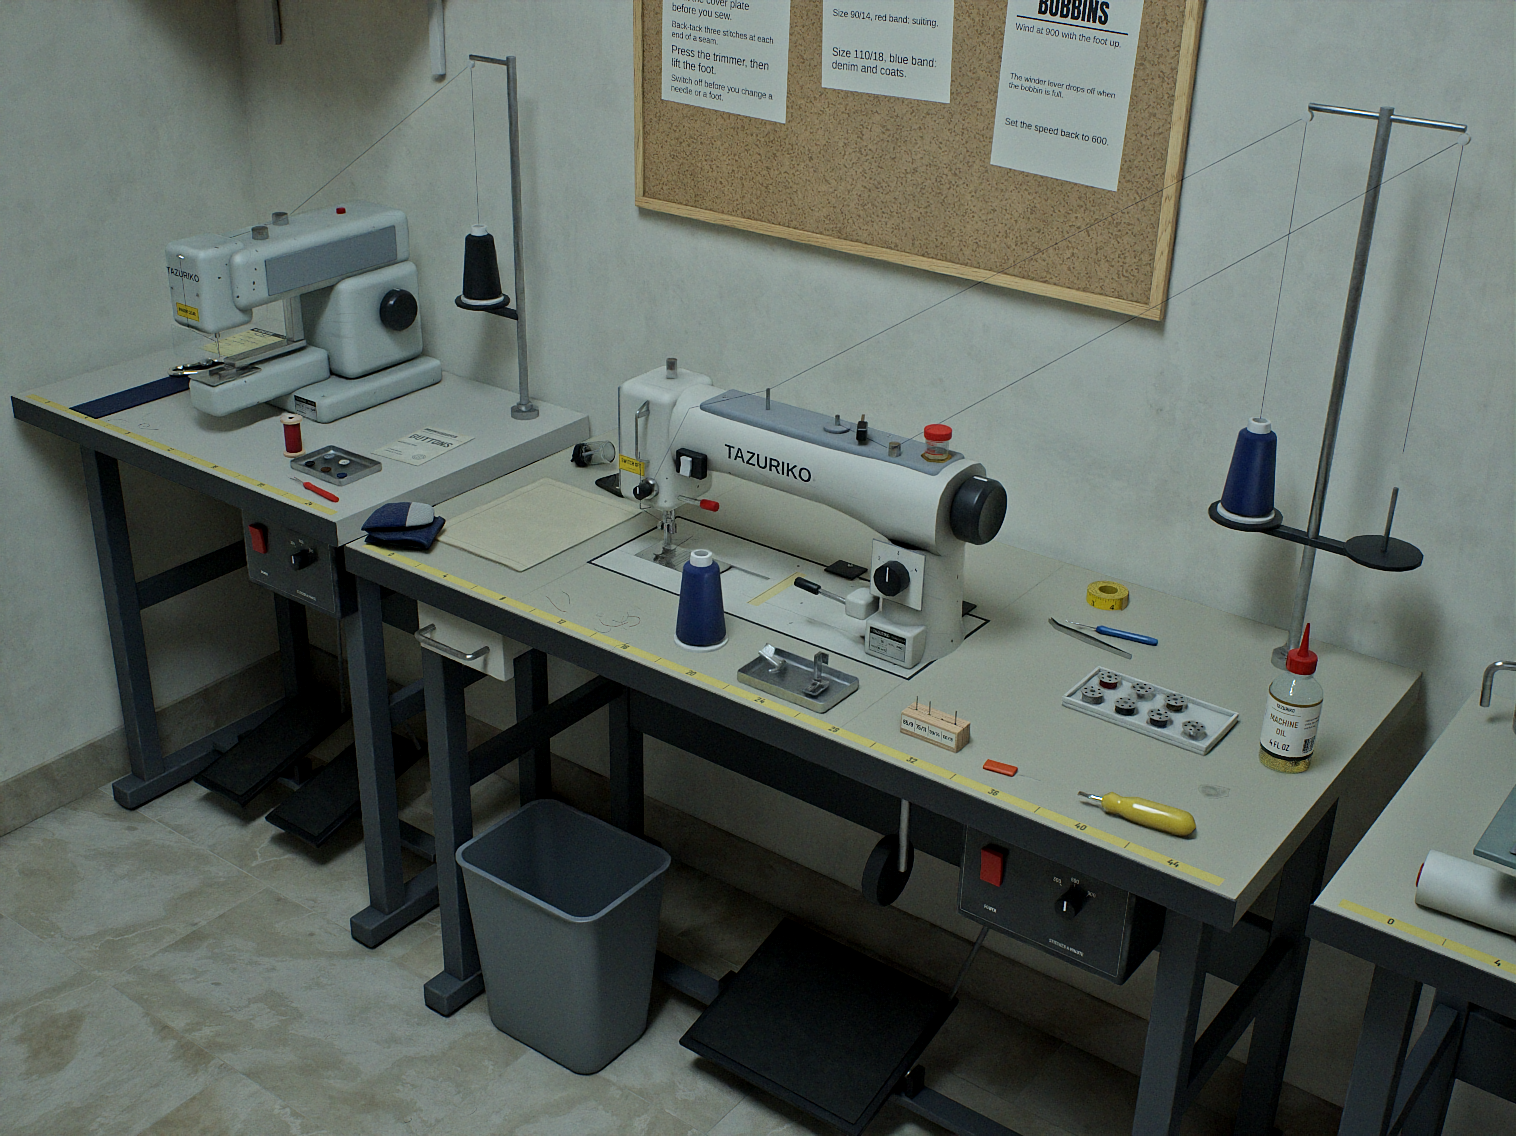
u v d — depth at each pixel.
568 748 3.042
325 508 2.374
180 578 2.999
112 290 2.863
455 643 2.231
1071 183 2.083
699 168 2.411
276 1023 2.567
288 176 2.967
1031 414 2.245
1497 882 1.577
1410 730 2.079
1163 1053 1.835
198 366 2.847
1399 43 1.821
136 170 2.837
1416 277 1.893
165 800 3.080
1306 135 1.912
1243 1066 2.389
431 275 2.837
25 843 2.955
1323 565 2.074
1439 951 1.565
